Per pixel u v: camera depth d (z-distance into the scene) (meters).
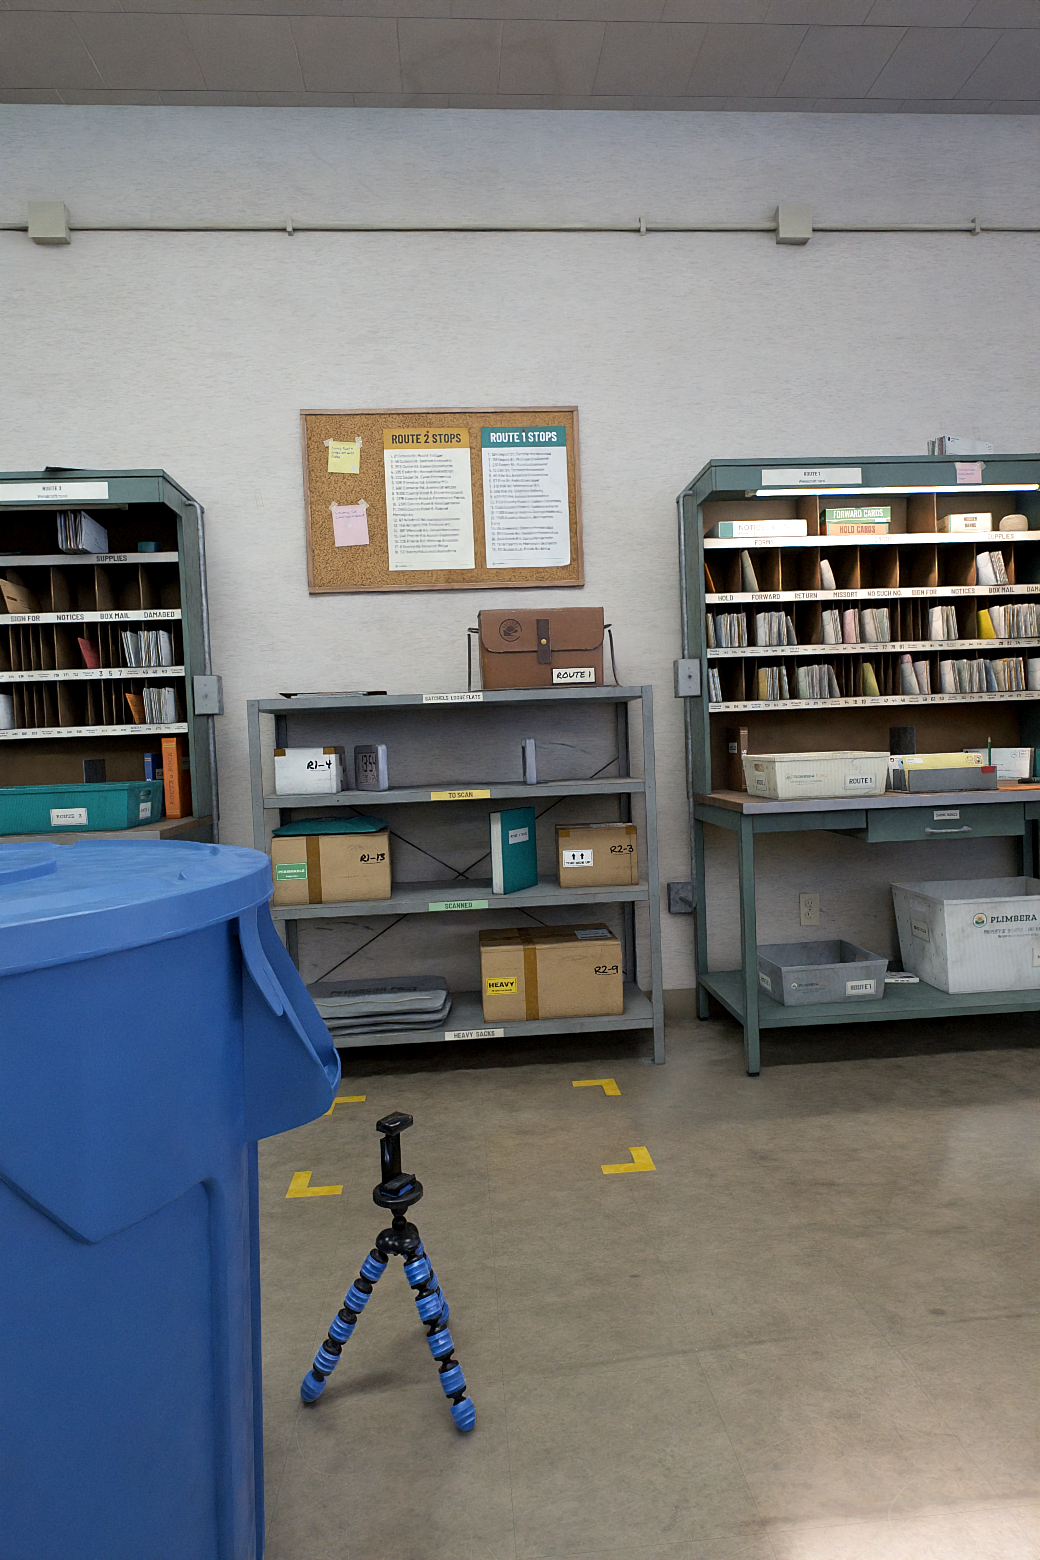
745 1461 1.218
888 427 3.121
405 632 3.025
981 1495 1.149
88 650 2.747
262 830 2.586
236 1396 0.872
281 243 2.948
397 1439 1.281
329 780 2.700
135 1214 0.744
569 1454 1.242
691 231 3.045
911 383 3.121
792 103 3.012
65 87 2.808
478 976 3.087
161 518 2.931
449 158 2.977
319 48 2.693
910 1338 1.449
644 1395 1.347
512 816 2.740
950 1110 2.297
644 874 3.117
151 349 2.930
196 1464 0.832
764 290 3.071
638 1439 1.263
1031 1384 1.338
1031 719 3.109
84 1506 0.728
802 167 3.065
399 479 2.989
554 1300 1.584
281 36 2.641
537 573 3.036
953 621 2.891
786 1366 1.396
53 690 2.818
